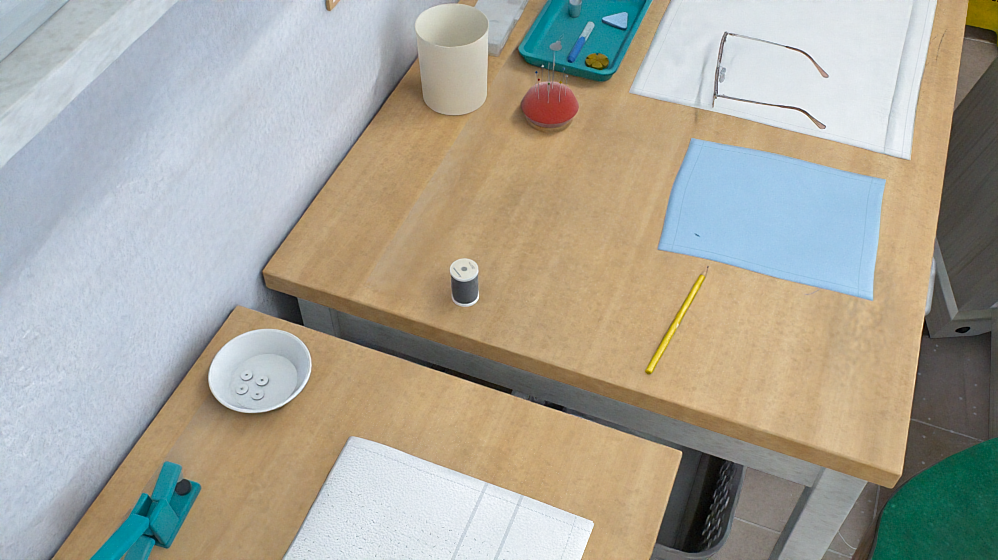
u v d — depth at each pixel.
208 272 0.982
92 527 0.879
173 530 0.866
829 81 1.296
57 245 0.758
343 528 0.869
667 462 0.924
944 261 1.919
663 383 0.982
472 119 1.244
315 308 1.128
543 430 0.946
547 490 0.905
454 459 0.925
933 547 1.162
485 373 1.116
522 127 1.235
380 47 1.217
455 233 1.115
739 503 1.720
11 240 0.709
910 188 1.165
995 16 2.542
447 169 1.184
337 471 0.908
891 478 0.926
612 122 1.241
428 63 1.195
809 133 1.227
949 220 1.890
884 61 1.324
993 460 1.238
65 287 0.781
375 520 0.874
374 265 1.083
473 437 0.941
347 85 1.159
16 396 0.763
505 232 1.117
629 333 1.023
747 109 1.257
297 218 1.135
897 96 1.274
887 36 1.361
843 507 1.023
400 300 1.051
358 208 1.141
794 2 1.413
